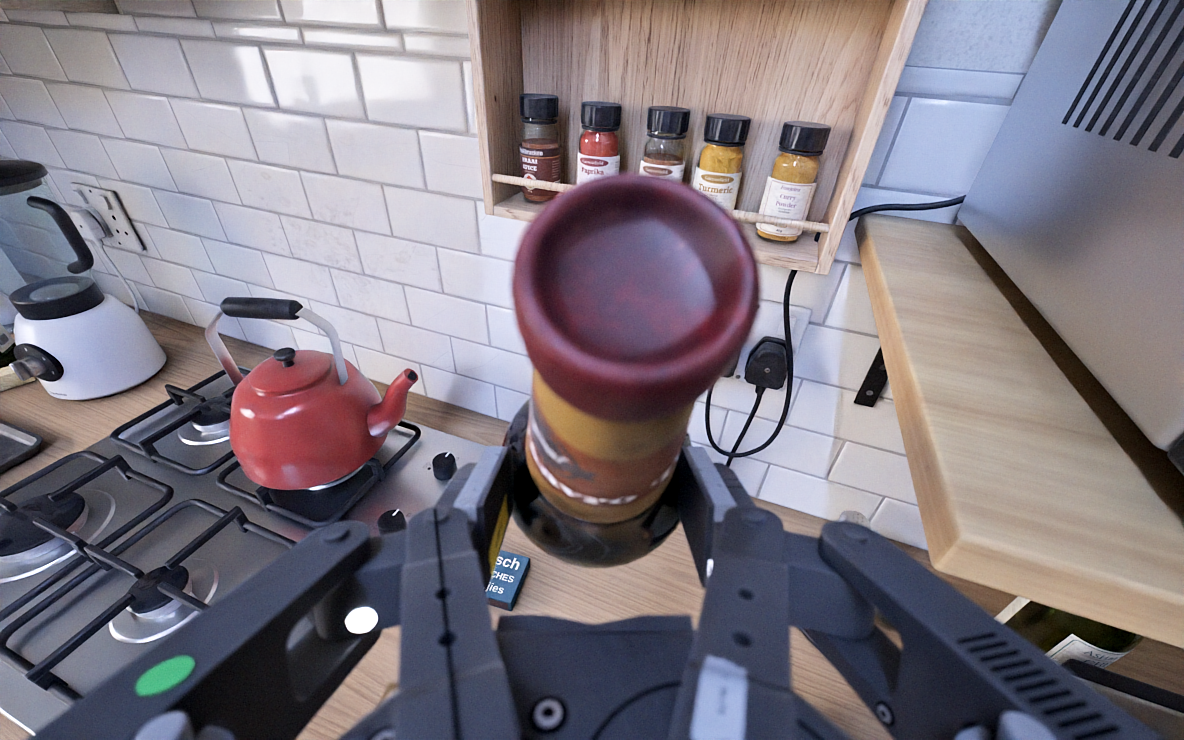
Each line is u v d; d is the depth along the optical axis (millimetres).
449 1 496
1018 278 290
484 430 814
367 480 706
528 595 580
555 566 613
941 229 424
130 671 63
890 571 83
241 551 603
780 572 75
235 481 692
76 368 786
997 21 367
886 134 425
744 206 495
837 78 411
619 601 579
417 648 61
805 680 517
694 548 121
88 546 554
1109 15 268
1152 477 181
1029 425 203
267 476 614
